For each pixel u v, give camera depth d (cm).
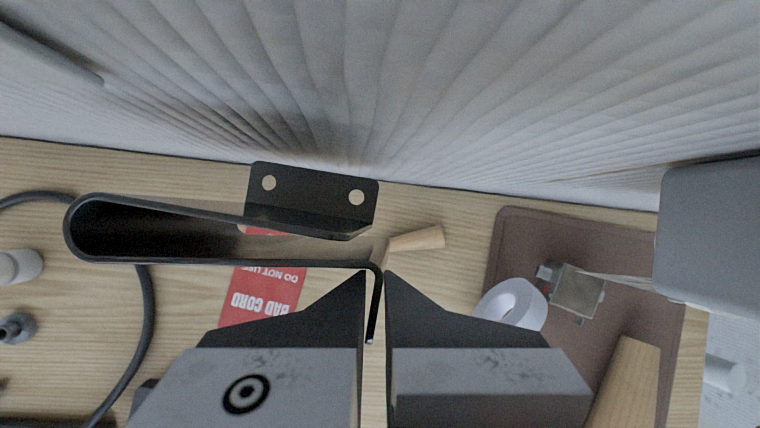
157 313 30.0
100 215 12.0
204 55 8.0
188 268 30.3
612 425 30.5
